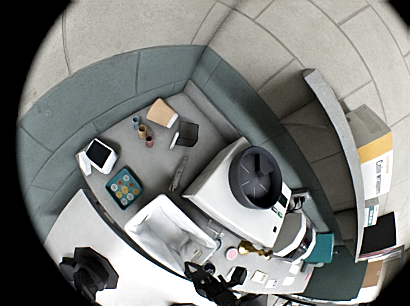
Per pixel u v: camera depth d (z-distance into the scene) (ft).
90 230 0.489
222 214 0.939
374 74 0.479
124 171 1.043
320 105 0.830
